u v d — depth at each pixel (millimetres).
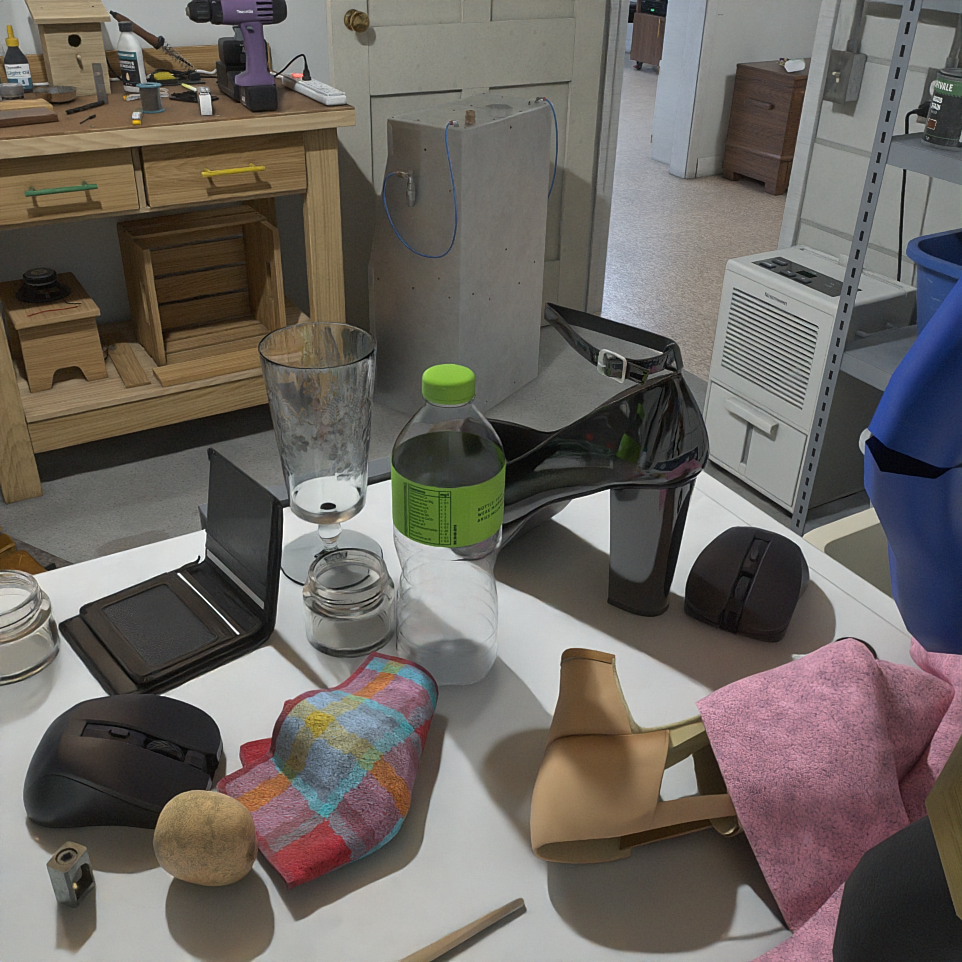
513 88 3097
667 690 631
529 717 608
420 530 561
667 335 3533
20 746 579
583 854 520
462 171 2521
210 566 721
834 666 515
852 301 2066
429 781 564
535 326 3105
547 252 3439
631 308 3745
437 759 578
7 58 2443
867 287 2311
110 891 499
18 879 503
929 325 90
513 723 604
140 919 486
